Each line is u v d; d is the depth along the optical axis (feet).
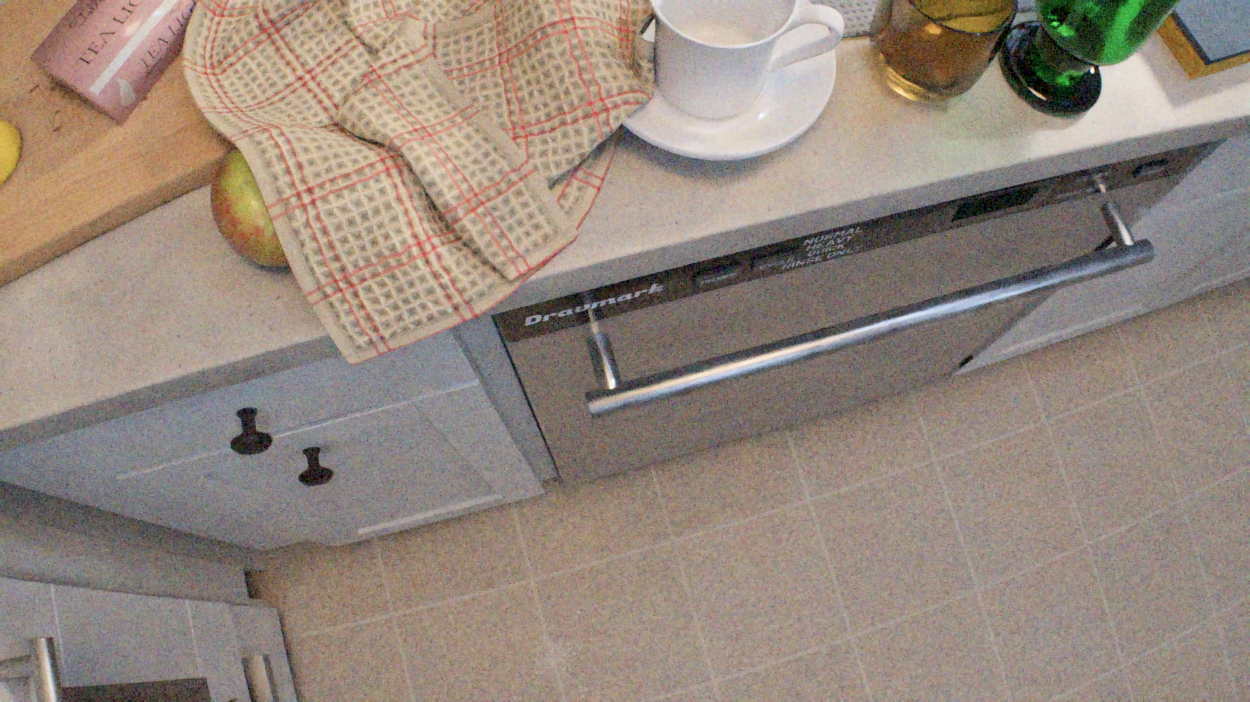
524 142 1.550
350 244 1.457
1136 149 1.736
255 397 1.823
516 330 1.855
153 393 1.513
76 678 2.113
